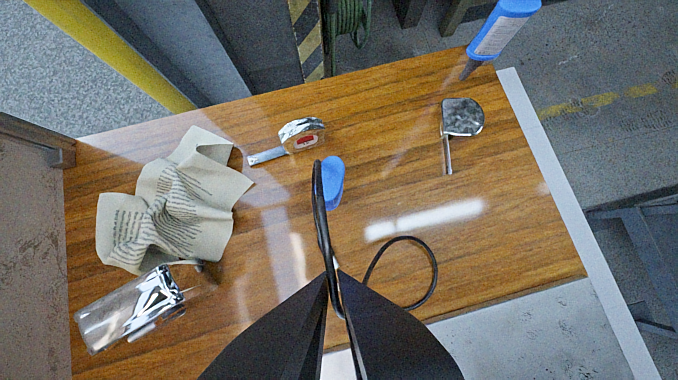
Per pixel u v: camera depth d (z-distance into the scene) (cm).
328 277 11.2
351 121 31.9
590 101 125.9
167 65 52.2
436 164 30.7
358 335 6.3
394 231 29.0
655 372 26.2
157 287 19.9
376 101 32.4
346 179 30.3
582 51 131.9
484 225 29.1
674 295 78.5
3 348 21.7
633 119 123.8
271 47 55.3
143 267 23.3
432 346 5.5
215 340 26.7
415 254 28.5
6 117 24.8
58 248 28.0
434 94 32.6
